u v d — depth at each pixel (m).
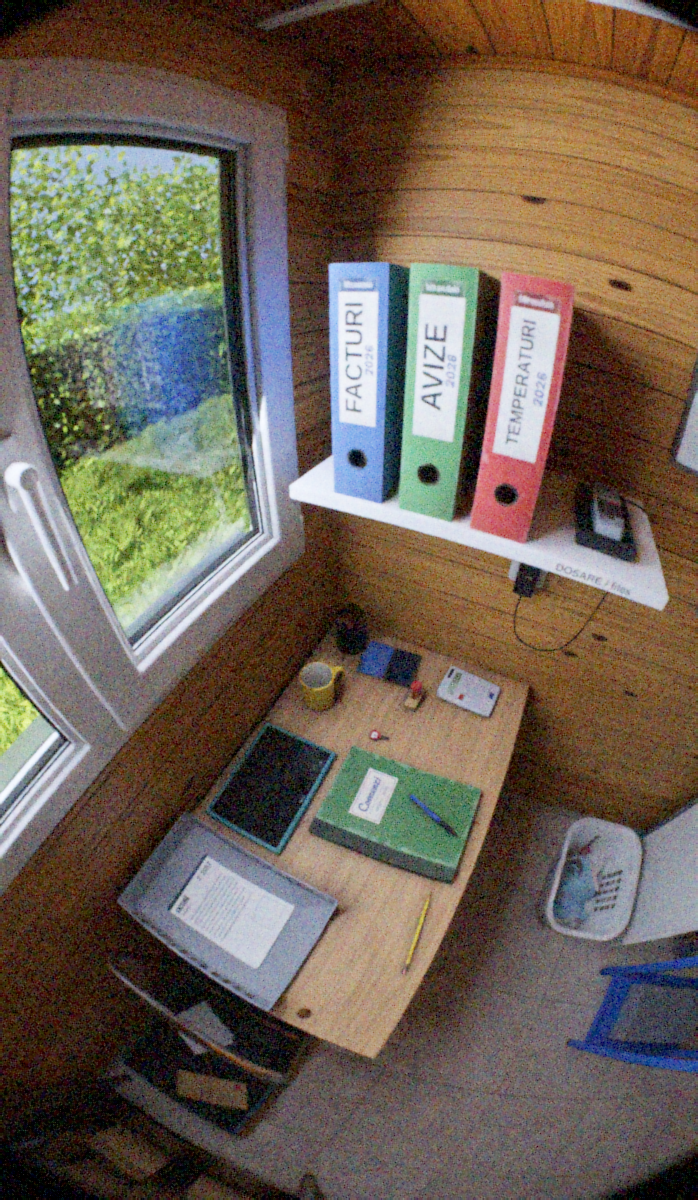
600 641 0.826
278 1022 0.698
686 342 0.401
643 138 0.196
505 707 0.939
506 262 0.474
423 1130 0.402
